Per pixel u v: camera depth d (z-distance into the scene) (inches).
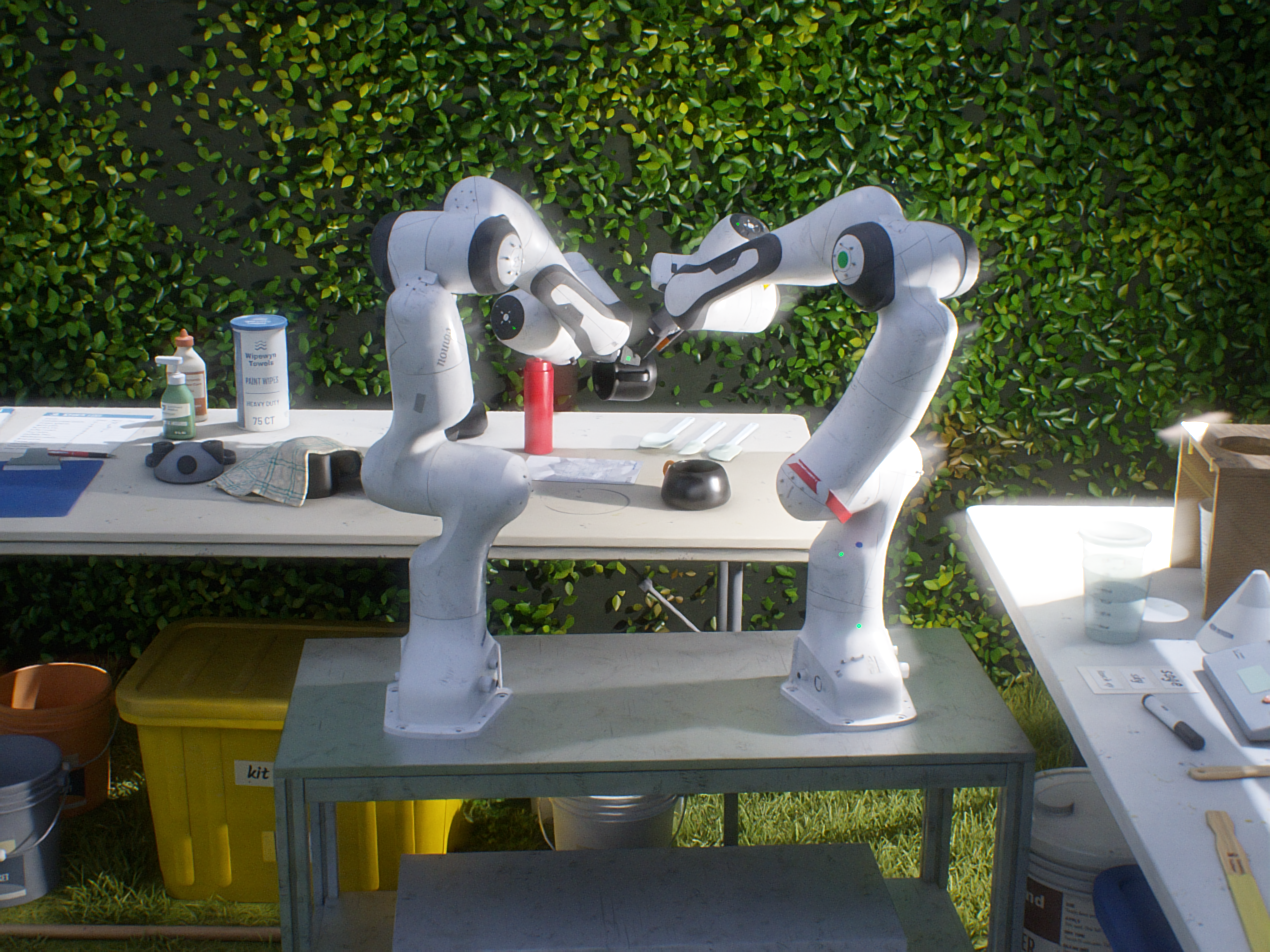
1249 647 98.81
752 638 119.59
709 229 158.15
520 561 167.46
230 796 130.43
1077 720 93.76
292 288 161.21
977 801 146.37
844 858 119.79
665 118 155.89
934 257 101.93
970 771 104.19
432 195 157.83
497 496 103.88
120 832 142.99
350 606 169.27
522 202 107.08
